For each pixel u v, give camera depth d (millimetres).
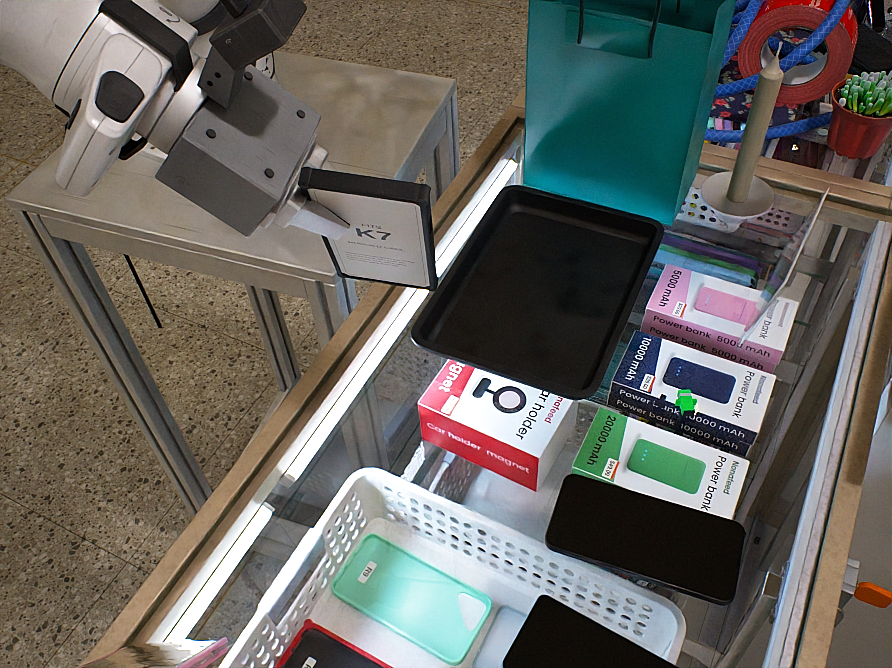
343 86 1094
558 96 862
